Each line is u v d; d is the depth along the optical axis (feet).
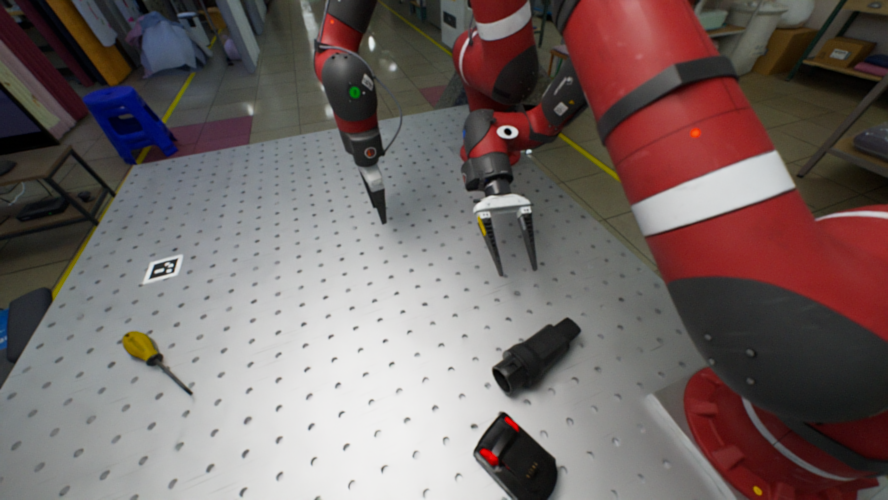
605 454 1.585
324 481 1.529
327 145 3.892
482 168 2.102
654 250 0.925
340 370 1.911
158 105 11.193
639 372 1.869
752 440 1.397
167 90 12.238
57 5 10.784
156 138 8.297
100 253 2.649
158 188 3.306
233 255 2.604
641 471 1.533
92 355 2.008
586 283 2.336
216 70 13.881
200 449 1.633
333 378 1.878
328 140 3.983
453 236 2.714
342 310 2.210
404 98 11.227
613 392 1.793
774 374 0.739
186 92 12.048
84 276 2.474
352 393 1.815
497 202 2.082
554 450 1.601
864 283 0.690
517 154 3.454
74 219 5.668
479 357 1.952
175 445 1.648
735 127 0.753
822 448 1.171
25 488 1.531
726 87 0.773
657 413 1.712
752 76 12.129
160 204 3.110
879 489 1.422
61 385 1.878
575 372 1.876
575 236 2.686
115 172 8.105
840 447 1.125
